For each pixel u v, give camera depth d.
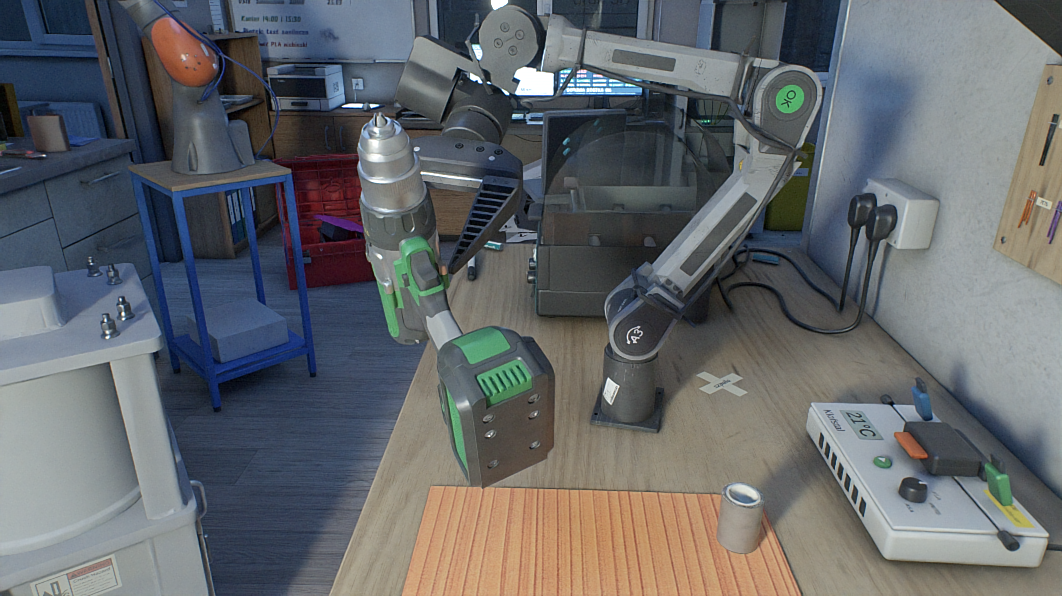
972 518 0.627
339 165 3.881
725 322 1.109
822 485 0.733
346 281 3.726
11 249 2.074
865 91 1.174
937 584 0.611
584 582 0.605
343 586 0.604
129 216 2.641
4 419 1.141
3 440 1.151
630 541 0.652
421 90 0.698
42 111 4.795
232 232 4.053
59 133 2.349
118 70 3.639
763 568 0.622
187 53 2.238
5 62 4.782
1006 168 0.813
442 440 0.805
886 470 0.688
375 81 4.716
